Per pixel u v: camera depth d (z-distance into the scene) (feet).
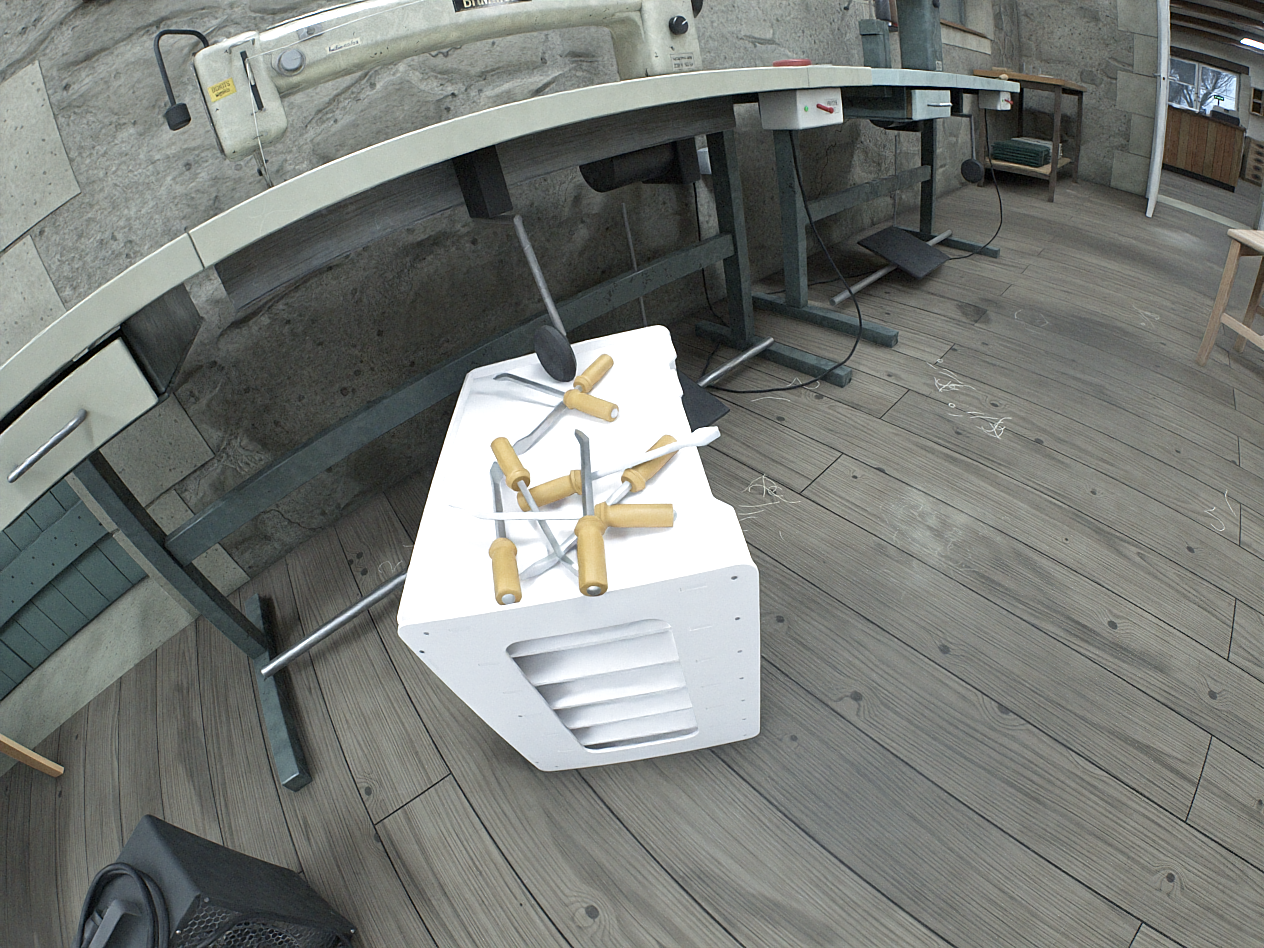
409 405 2.945
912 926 1.351
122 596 3.719
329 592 3.336
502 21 1.897
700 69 2.652
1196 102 14.806
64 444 0.979
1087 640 2.024
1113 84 7.561
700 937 1.515
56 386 0.913
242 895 1.171
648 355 2.339
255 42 1.283
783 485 3.364
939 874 1.481
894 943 1.320
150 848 1.051
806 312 5.005
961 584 2.505
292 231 1.686
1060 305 4.631
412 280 3.589
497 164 1.842
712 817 1.909
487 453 1.980
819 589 2.705
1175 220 7.117
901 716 2.062
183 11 1.586
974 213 7.549
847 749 2.013
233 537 3.371
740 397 4.223
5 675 2.689
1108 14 6.369
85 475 1.721
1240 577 1.857
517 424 2.098
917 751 1.916
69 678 2.903
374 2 1.506
